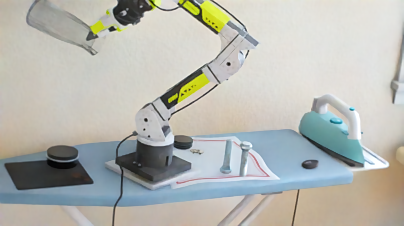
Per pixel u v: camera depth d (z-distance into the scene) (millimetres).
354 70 2859
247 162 2384
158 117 2192
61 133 2505
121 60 2505
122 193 2114
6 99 2401
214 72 2122
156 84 2578
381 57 2887
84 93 2492
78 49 2439
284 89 2770
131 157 2268
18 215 2535
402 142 3053
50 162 2214
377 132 2989
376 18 2825
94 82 2494
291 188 2301
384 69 2910
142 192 2139
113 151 2367
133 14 2137
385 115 2979
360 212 3082
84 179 2153
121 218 2684
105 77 2503
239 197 2841
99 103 2522
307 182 2316
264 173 2322
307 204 2969
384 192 3098
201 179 2246
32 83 2417
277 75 2741
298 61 2756
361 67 2867
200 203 2786
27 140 2468
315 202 2980
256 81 2717
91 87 2495
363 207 3080
